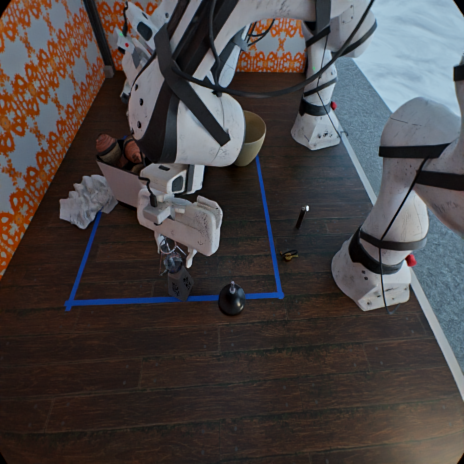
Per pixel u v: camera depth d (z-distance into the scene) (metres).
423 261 1.773
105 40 1.131
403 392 0.499
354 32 0.222
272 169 0.864
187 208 0.436
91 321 0.555
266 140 0.957
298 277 0.636
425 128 0.362
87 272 0.622
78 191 0.744
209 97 0.299
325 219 0.747
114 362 0.511
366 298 0.598
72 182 0.795
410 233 0.437
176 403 0.476
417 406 0.486
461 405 0.487
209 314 0.575
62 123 0.857
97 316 0.562
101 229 0.697
